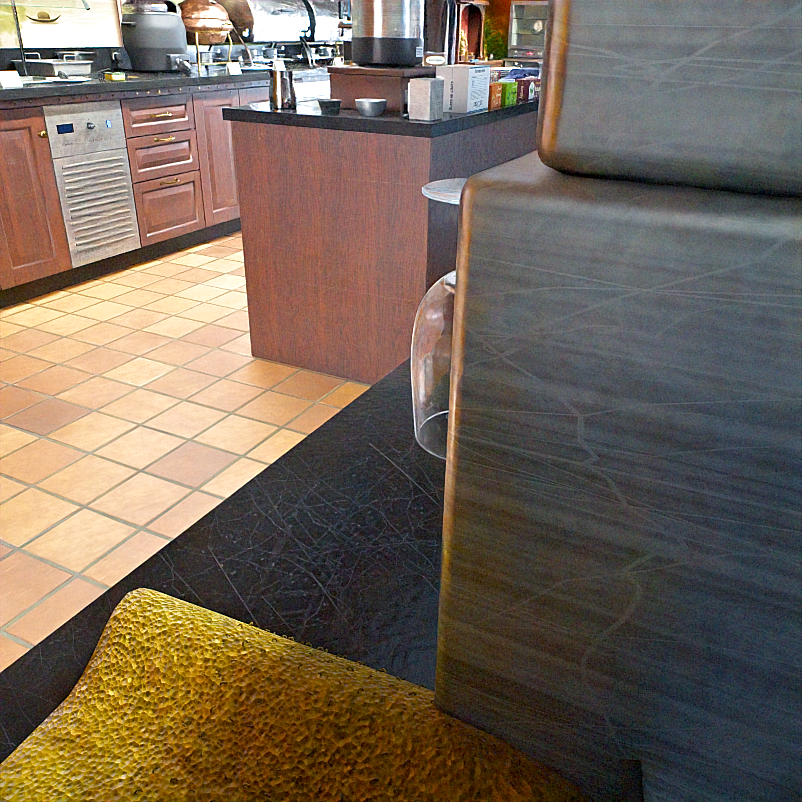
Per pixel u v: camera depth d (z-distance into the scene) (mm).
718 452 167
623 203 156
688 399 165
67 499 1993
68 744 249
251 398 2549
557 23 153
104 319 3199
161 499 1999
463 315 183
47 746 249
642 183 163
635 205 155
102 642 274
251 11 4459
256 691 251
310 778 231
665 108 149
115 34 4361
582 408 178
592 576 196
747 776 199
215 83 4014
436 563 355
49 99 3188
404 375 547
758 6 135
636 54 148
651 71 148
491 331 181
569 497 190
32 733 257
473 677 232
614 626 199
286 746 239
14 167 3126
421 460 440
